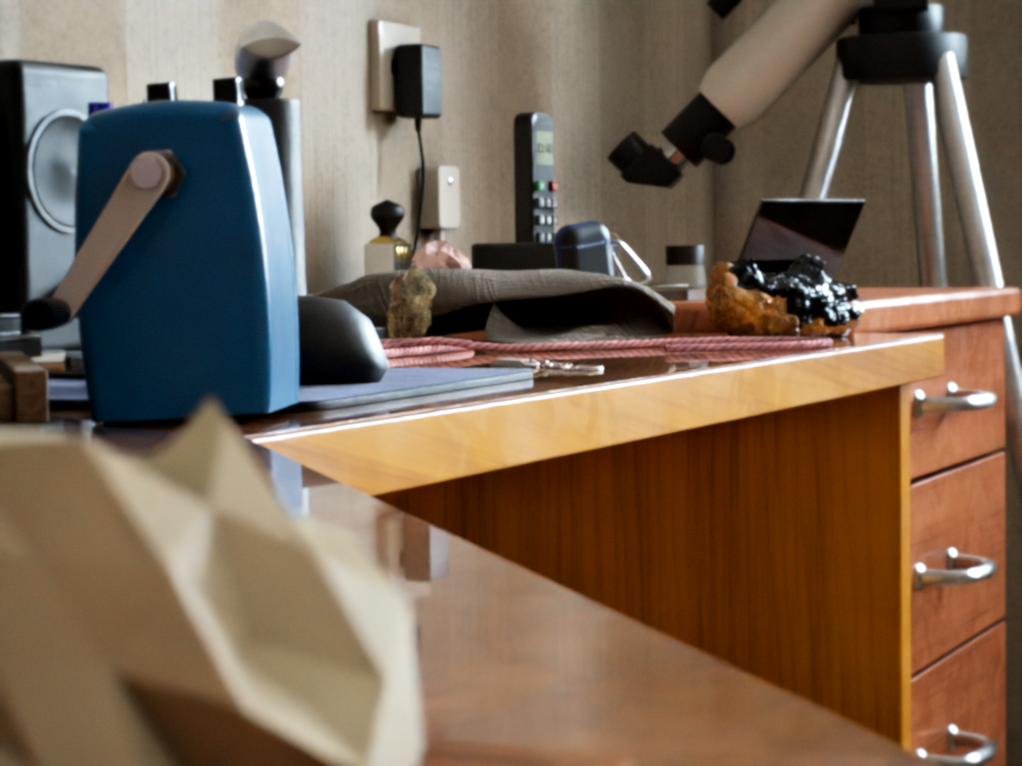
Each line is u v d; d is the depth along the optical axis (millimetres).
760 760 262
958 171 2352
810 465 1529
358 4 2115
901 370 1428
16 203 1249
